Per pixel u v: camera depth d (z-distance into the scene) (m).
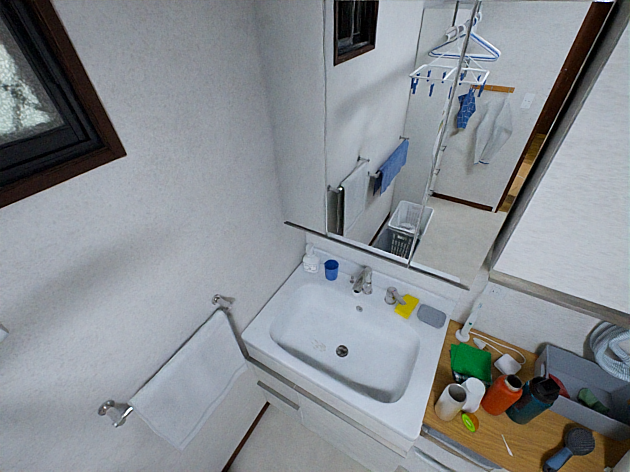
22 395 0.574
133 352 0.775
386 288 1.362
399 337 1.296
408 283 1.300
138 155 0.624
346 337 1.356
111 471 0.839
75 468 0.731
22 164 0.480
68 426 0.679
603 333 0.923
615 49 0.439
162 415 0.828
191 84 0.679
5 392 0.547
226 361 1.051
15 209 0.478
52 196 0.516
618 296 0.650
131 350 0.767
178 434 0.926
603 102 0.480
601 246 0.607
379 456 1.245
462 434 0.964
